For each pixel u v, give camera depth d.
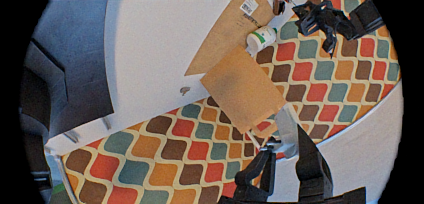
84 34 0.083
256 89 0.444
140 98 0.362
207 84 0.519
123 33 0.153
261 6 0.284
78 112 0.166
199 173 0.528
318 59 0.437
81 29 0.074
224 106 0.504
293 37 0.490
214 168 0.584
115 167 0.340
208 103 0.833
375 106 0.217
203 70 0.474
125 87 0.271
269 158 0.131
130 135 0.451
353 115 0.348
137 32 0.172
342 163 0.484
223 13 0.250
